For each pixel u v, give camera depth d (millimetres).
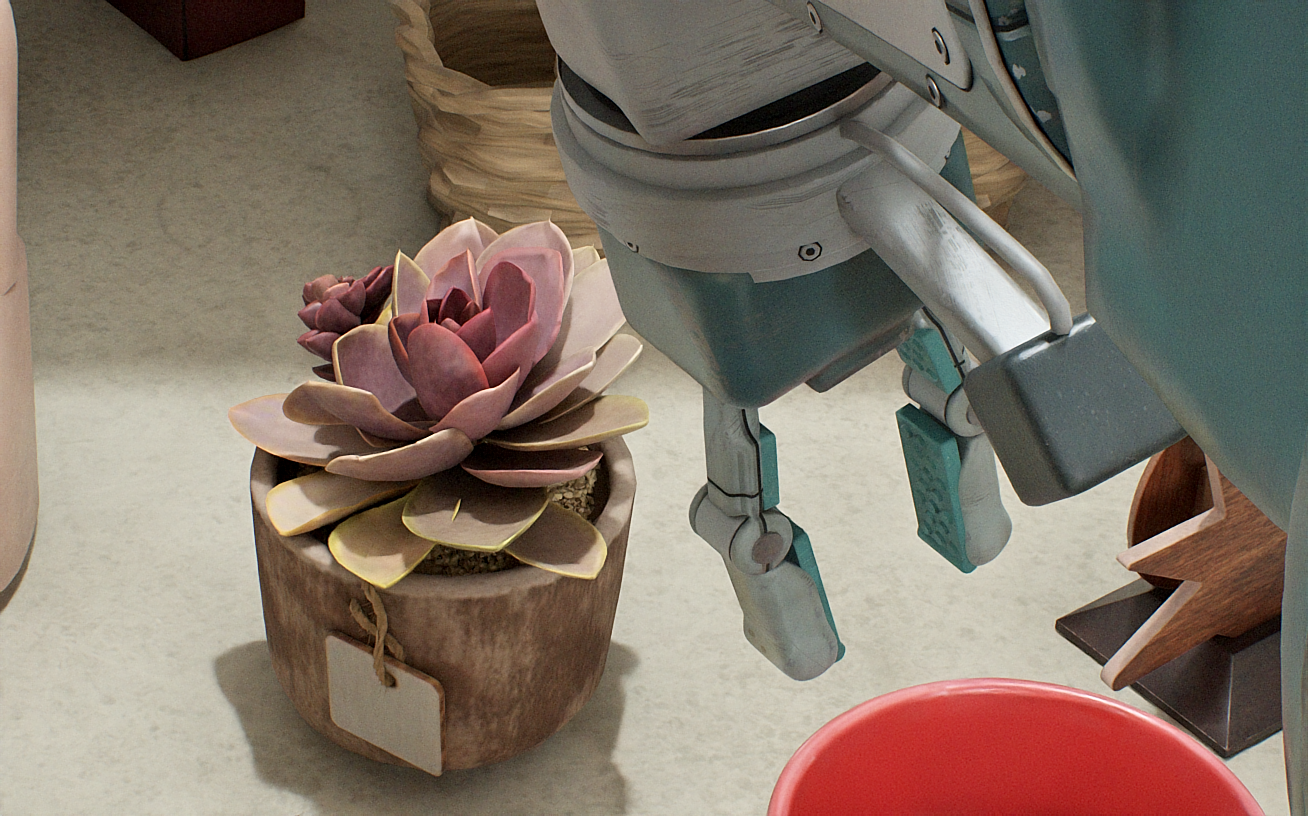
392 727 848
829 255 587
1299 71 273
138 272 1054
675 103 551
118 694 899
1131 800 776
